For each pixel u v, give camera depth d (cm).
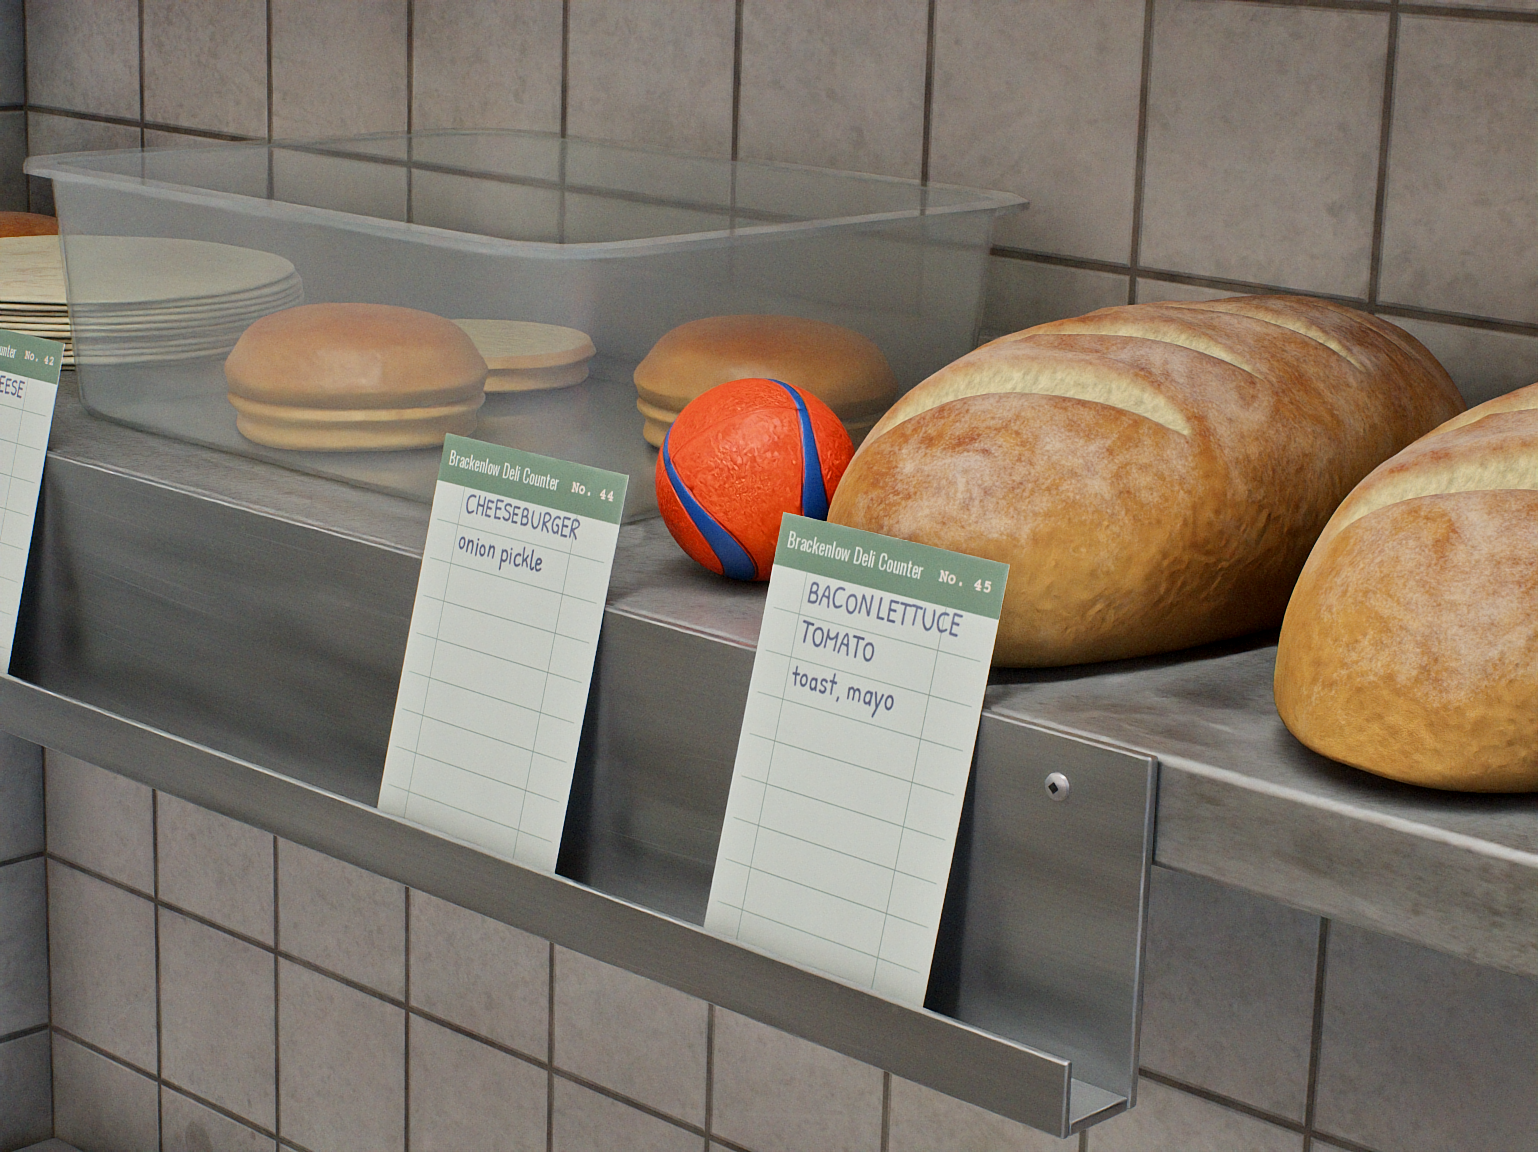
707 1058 144.3
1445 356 111.5
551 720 96.7
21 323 131.8
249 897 167.6
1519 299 109.1
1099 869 83.6
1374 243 112.9
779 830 90.1
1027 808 85.0
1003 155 124.1
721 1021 143.3
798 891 89.5
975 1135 133.4
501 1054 154.8
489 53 144.1
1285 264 115.6
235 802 105.7
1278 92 114.7
